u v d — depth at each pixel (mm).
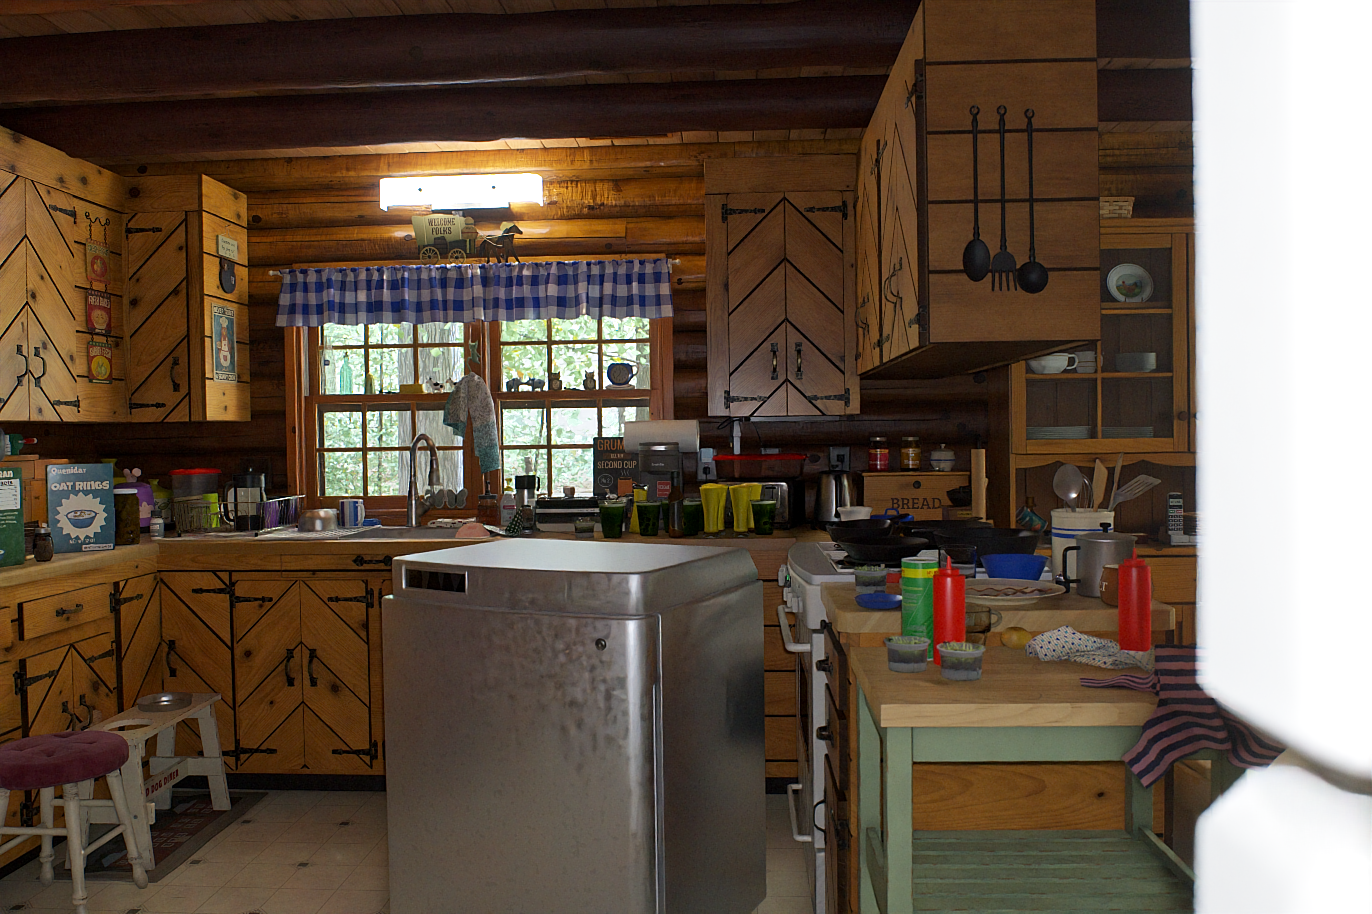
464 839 2387
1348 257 184
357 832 3367
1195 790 2104
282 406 4271
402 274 4139
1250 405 207
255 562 3660
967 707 1586
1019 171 2335
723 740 2535
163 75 2881
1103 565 2109
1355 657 185
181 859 3133
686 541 3546
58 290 3506
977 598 2107
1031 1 2325
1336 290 186
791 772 3568
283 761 3646
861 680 1840
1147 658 1813
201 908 2816
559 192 4190
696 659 2409
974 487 3303
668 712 2289
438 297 4164
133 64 2868
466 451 4260
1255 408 205
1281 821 210
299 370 4262
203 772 3526
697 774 2412
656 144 4177
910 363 3101
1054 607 2073
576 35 2796
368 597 3615
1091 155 2325
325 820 3476
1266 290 199
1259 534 204
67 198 3554
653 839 2234
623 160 4166
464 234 4161
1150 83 3307
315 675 3633
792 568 2755
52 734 2896
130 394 3931
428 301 4138
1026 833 1977
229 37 2855
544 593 2305
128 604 3464
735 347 3773
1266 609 201
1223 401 218
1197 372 3699
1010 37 2330
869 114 3375
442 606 2405
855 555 2604
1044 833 1975
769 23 2762
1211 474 224
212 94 3465
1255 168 203
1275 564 197
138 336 3900
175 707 3351
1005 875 1791
